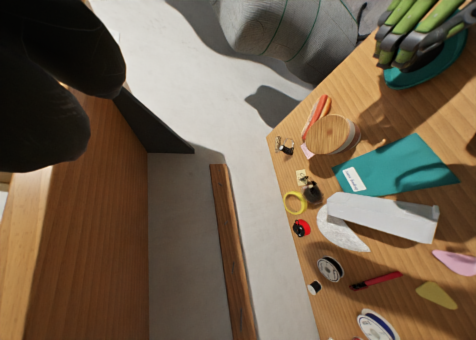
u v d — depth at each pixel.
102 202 0.154
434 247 0.210
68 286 0.104
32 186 0.093
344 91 0.307
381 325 0.266
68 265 0.105
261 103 0.699
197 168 0.424
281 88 0.854
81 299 0.115
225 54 0.687
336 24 0.370
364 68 0.271
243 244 0.417
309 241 0.431
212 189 0.419
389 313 0.266
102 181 0.158
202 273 0.342
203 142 0.464
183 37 0.582
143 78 0.435
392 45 0.142
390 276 0.254
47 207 0.094
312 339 0.424
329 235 0.352
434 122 0.201
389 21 0.143
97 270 0.137
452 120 0.188
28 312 0.078
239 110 0.602
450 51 0.180
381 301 0.276
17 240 0.084
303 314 0.437
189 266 0.334
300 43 0.380
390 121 0.244
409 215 0.193
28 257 0.084
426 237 0.176
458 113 0.184
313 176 0.399
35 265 0.084
